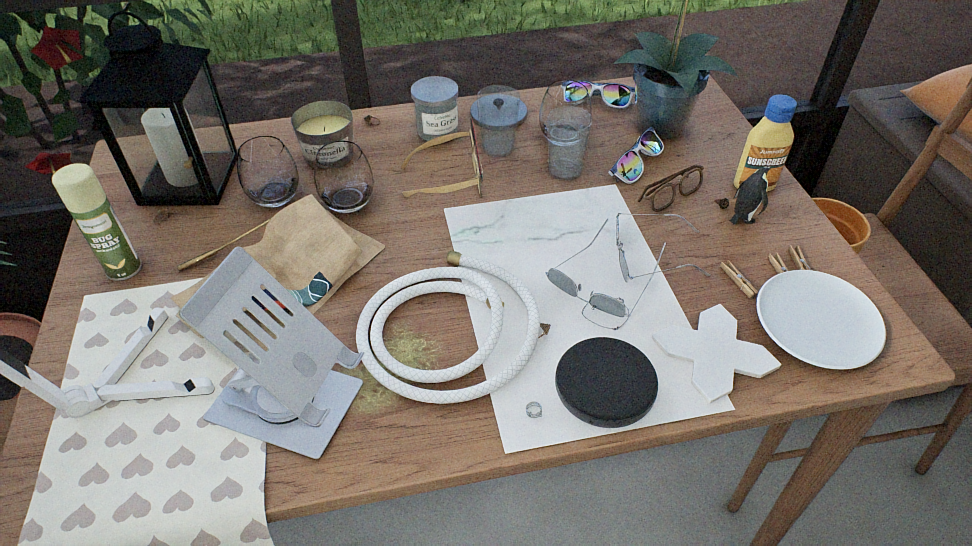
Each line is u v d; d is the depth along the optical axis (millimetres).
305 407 778
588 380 864
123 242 1001
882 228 1494
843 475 1595
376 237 1091
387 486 802
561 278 993
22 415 871
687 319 971
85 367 920
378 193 1166
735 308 985
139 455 830
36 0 1254
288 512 790
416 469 816
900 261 1425
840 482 1583
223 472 812
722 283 1018
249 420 856
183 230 1106
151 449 836
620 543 1490
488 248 1070
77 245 1083
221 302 736
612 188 1168
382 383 888
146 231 1105
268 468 818
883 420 1694
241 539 783
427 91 1213
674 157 1229
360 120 1315
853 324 952
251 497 786
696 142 1259
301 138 1166
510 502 1555
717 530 1508
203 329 714
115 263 1007
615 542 1491
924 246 1549
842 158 1775
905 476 1592
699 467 1611
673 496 1562
